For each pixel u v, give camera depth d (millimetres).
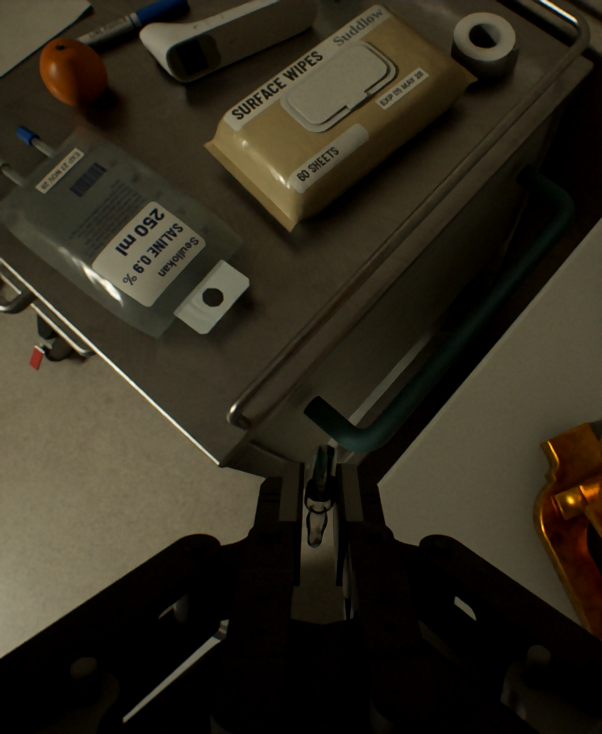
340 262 438
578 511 372
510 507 407
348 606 154
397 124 427
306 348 419
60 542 1248
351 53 430
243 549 150
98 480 1286
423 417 1331
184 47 455
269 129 415
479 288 974
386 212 450
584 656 119
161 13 495
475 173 460
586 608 368
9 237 442
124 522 1261
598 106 570
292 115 416
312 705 103
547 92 483
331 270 436
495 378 434
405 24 447
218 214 449
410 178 459
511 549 399
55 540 1249
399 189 456
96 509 1268
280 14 473
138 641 120
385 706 95
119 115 474
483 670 136
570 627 127
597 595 370
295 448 593
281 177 408
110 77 485
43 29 498
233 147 424
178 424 403
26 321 1390
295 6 474
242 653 105
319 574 1234
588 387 432
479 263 749
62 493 1277
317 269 436
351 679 109
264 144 411
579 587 372
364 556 144
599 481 339
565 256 825
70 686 106
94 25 501
